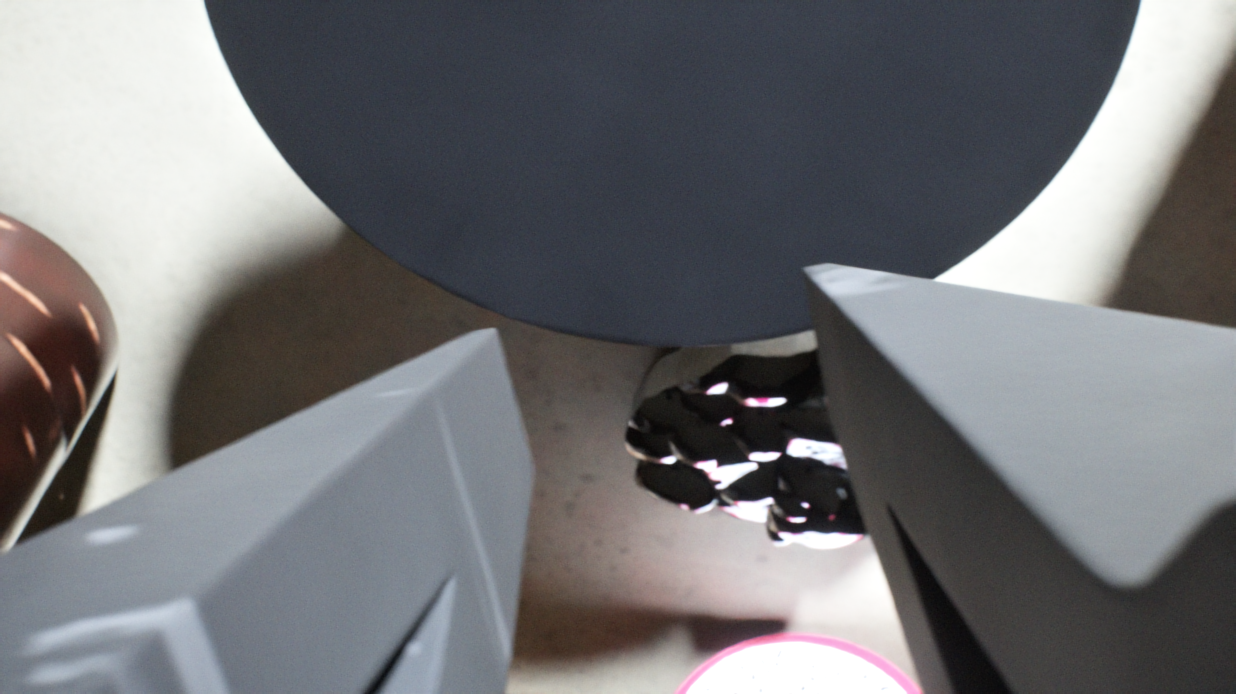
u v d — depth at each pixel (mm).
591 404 474
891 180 317
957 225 322
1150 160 404
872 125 309
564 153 320
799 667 515
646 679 551
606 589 524
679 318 344
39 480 423
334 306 459
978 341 68
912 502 71
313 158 326
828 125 310
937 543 66
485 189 327
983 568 57
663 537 506
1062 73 298
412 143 322
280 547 63
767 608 523
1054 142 308
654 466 442
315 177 329
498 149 321
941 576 67
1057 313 70
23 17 409
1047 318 70
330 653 66
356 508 71
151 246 452
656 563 514
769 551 506
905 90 304
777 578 513
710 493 446
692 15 298
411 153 323
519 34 304
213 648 57
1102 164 406
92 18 407
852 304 81
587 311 345
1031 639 51
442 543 82
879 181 317
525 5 300
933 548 68
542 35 304
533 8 300
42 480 426
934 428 61
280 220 442
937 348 69
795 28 298
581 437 483
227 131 425
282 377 479
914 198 319
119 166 435
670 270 336
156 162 433
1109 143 402
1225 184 406
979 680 72
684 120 313
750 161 317
